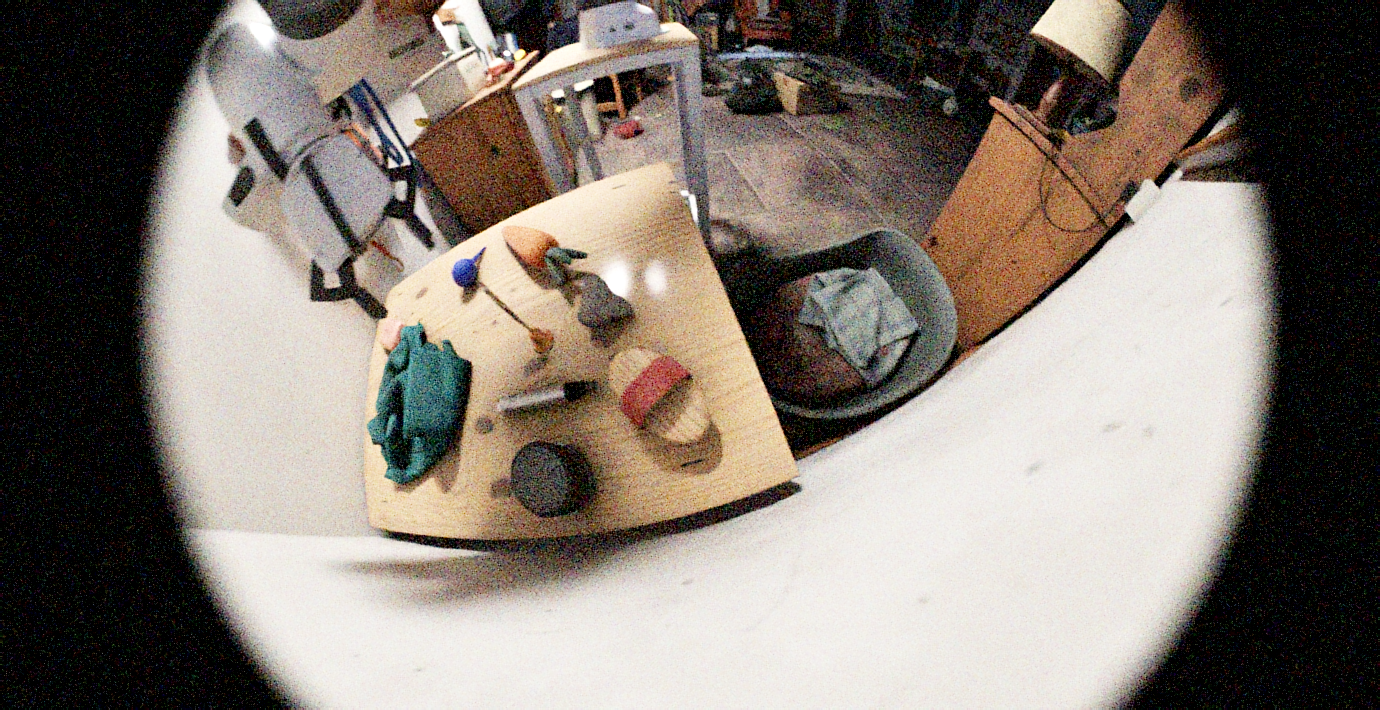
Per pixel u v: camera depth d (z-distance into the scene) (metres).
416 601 0.057
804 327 0.953
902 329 0.914
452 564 0.155
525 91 0.410
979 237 0.676
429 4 0.317
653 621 0.080
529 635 0.060
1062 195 0.319
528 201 0.943
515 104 0.660
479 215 0.880
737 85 1.623
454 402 0.298
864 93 2.165
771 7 2.638
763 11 2.714
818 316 0.939
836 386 0.858
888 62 3.300
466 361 0.334
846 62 2.832
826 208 1.323
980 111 2.534
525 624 0.069
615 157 1.619
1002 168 0.488
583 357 0.348
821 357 0.903
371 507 0.210
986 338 0.785
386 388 0.258
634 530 0.358
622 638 0.066
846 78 2.389
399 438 0.257
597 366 0.342
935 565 0.051
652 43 0.406
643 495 0.273
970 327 0.814
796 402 0.909
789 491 0.319
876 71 2.783
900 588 0.051
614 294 0.373
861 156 1.562
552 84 0.421
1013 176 0.460
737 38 2.702
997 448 0.095
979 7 1.441
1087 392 0.054
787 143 1.610
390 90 0.357
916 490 0.123
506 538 0.237
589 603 0.103
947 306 0.794
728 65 2.485
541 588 0.125
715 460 0.289
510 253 0.443
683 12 1.366
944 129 1.953
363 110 0.258
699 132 0.612
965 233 0.733
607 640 0.064
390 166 0.446
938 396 0.427
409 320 0.395
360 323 0.346
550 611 0.089
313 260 0.084
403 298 0.425
